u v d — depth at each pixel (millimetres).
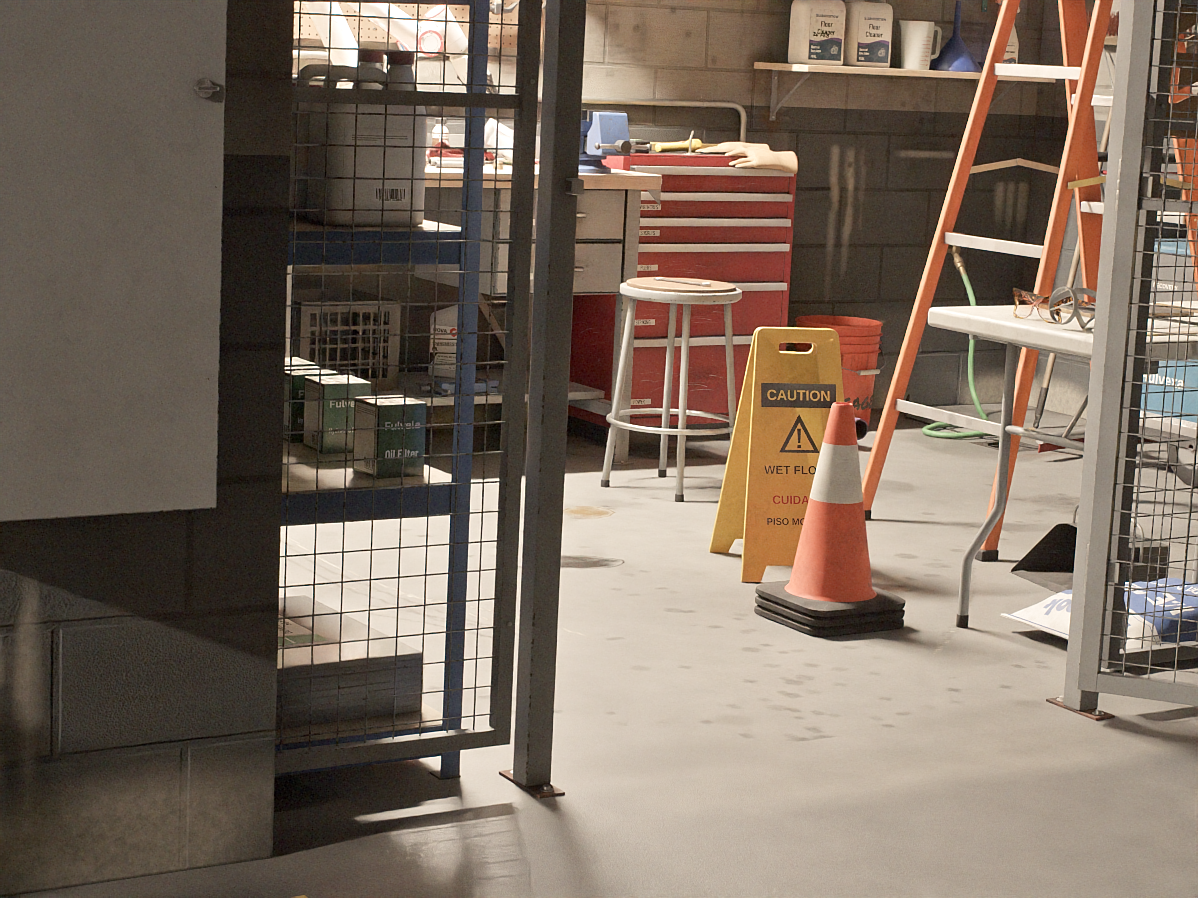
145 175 3273
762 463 5842
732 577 5860
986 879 3782
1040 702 4848
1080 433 7914
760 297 7888
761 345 5869
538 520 4040
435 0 3903
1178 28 4495
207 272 3344
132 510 3345
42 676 3476
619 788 4155
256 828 3698
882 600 5386
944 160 8744
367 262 3919
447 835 3867
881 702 4790
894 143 8613
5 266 3193
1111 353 4615
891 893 3698
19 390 3232
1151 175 4646
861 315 8666
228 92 3473
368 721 4137
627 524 6446
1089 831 4044
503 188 7003
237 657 3633
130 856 3596
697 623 5374
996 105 8827
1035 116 8932
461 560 4103
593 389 7507
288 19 3502
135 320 3301
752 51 8230
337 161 3923
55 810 3521
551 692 4112
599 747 4391
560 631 5241
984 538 5378
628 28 7960
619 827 3948
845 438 5364
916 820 4058
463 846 3818
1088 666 4716
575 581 5734
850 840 3938
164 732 3591
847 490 5366
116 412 3309
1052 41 8833
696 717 4619
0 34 3138
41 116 3184
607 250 7204
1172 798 4250
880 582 5885
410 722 4003
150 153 3271
